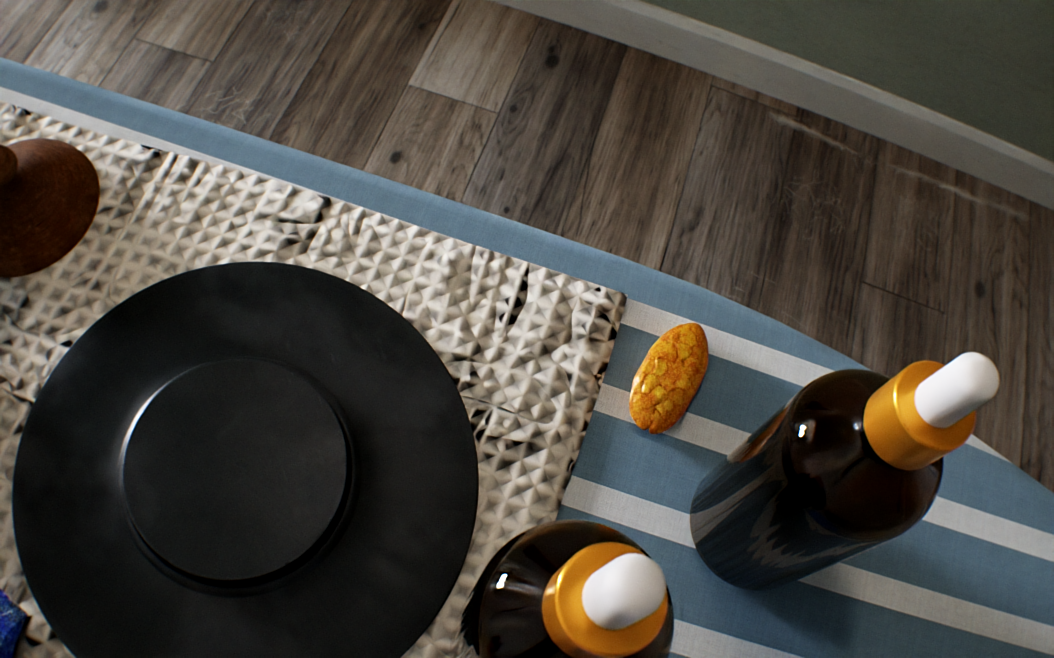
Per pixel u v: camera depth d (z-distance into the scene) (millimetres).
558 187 1375
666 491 285
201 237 300
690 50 1490
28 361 273
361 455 271
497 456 281
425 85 1428
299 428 265
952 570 285
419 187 1342
